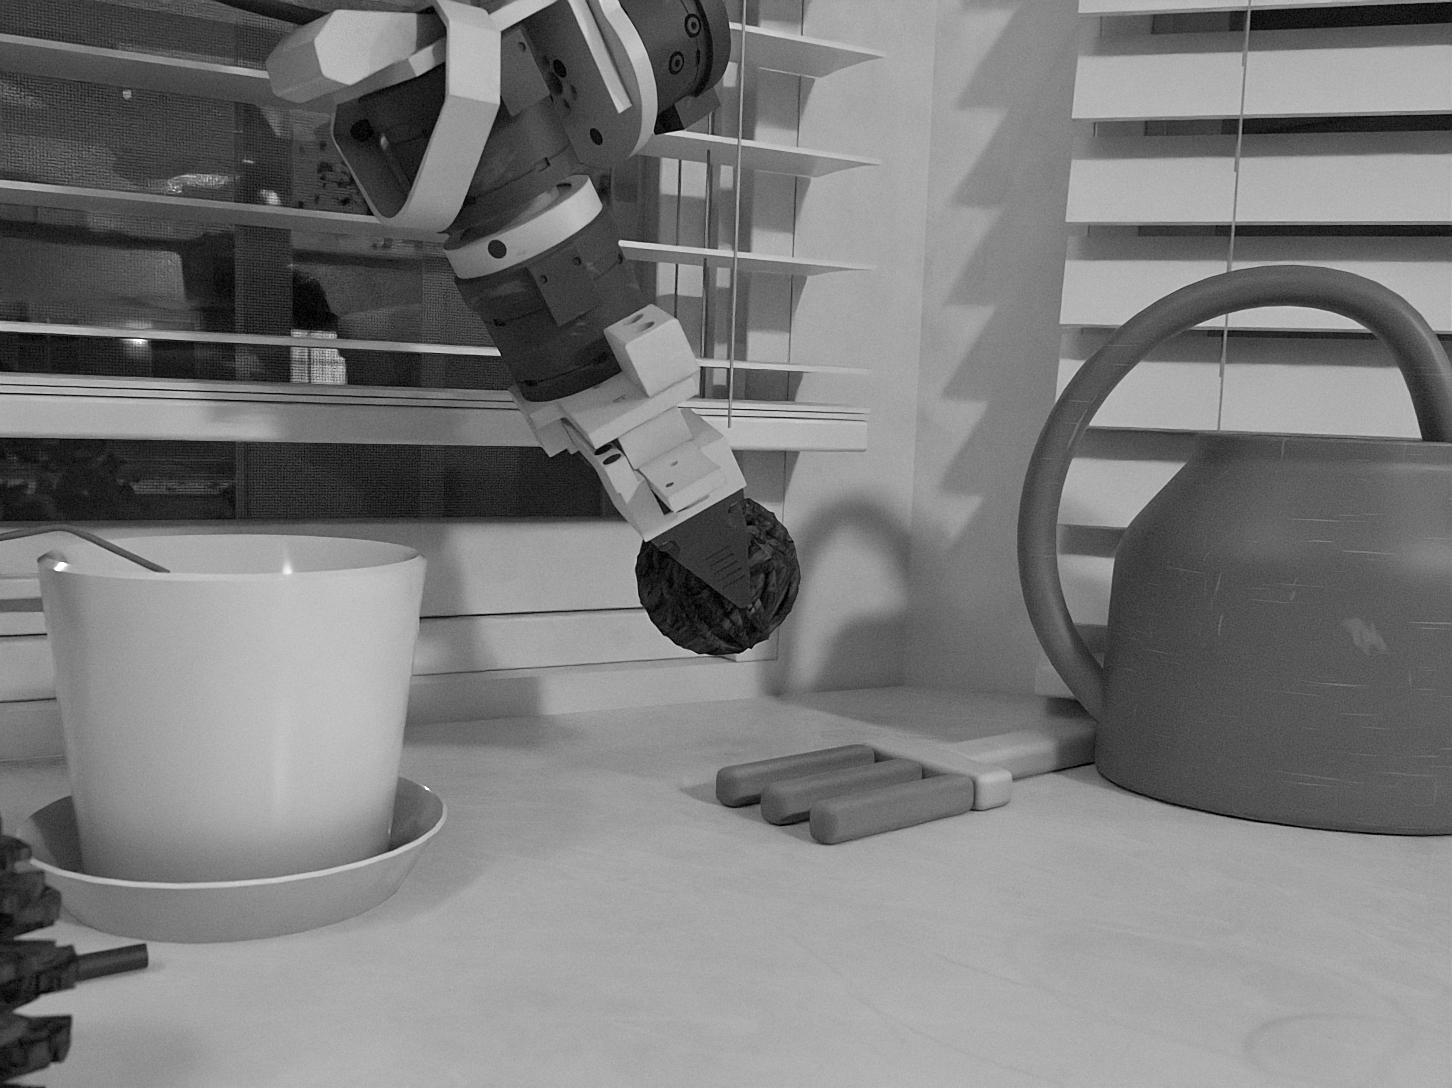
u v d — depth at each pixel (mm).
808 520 795
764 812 547
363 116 497
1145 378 749
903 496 825
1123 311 737
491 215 463
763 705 765
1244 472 585
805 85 762
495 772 609
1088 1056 358
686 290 774
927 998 390
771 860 504
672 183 763
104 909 406
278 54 439
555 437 509
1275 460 579
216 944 410
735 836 531
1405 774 555
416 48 441
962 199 804
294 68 433
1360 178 709
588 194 481
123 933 412
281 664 407
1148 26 767
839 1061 351
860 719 739
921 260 813
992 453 813
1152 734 597
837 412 723
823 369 710
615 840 521
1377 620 551
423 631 712
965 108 799
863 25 776
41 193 549
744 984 395
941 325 814
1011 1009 385
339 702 422
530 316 481
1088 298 746
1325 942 443
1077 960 421
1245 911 469
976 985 400
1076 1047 363
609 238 485
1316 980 413
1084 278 753
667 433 465
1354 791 558
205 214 600
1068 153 785
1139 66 738
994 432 811
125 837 414
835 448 719
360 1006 372
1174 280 739
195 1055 342
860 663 824
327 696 418
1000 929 445
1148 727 599
